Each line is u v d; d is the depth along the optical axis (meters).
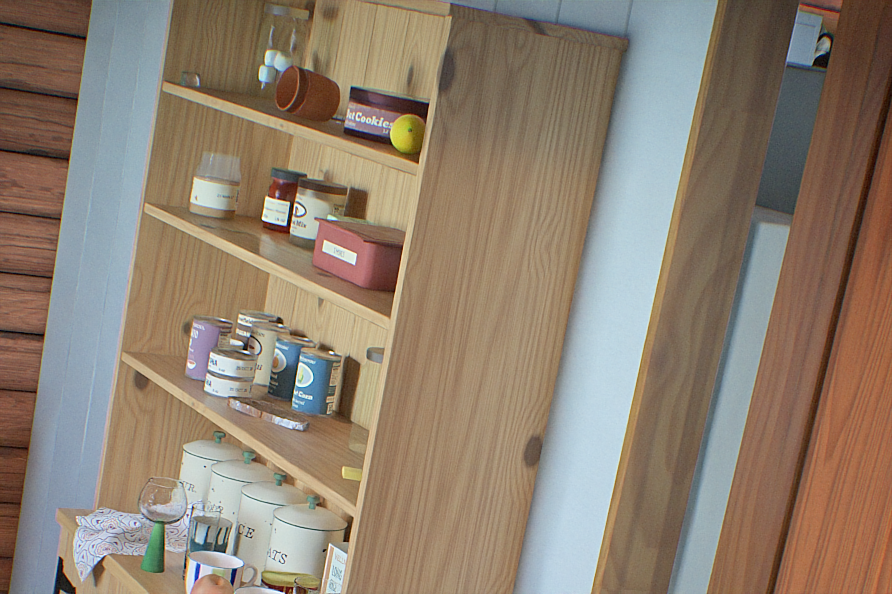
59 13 5.065
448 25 2.908
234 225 3.815
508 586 3.251
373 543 3.108
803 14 5.720
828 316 1.836
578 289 3.134
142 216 3.914
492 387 3.123
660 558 3.083
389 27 3.679
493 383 3.121
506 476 3.185
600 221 3.090
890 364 1.706
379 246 3.278
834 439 1.771
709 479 3.133
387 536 3.115
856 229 1.813
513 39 2.958
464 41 2.922
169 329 4.011
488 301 3.073
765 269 3.061
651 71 2.990
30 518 5.323
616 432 3.030
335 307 3.820
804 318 1.883
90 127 5.049
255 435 3.457
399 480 3.095
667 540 3.079
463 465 3.141
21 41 5.041
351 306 3.142
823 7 6.152
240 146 3.965
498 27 2.941
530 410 3.168
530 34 2.969
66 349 5.136
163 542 3.732
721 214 2.943
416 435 3.085
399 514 3.114
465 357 3.084
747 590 1.939
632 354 3.003
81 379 5.032
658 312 2.945
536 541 3.208
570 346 3.147
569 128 3.047
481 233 3.031
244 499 3.769
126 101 4.842
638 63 3.020
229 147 3.955
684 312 2.965
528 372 3.145
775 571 1.891
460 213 3.004
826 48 6.042
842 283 1.824
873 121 1.795
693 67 2.902
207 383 3.720
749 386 3.114
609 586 3.054
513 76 2.976
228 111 3.580
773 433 1.915
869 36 1.822
